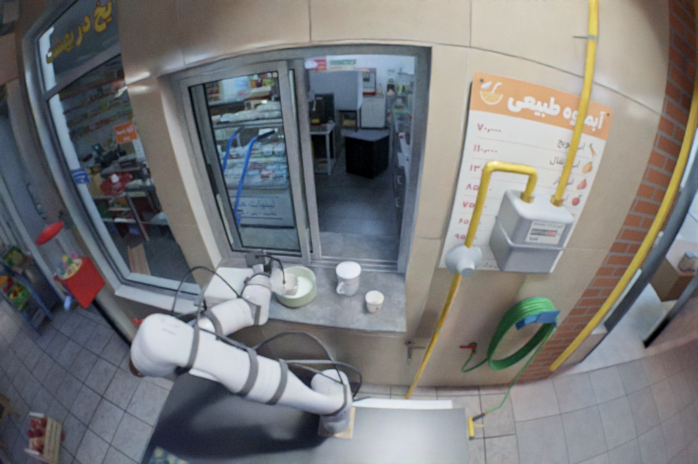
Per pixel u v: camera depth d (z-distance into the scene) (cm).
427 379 153.3
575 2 35.2
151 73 65.1
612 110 48.8
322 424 78.2
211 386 89.0
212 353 41.3
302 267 106.1
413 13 50.3
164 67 63.9
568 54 45.5
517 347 123.5
